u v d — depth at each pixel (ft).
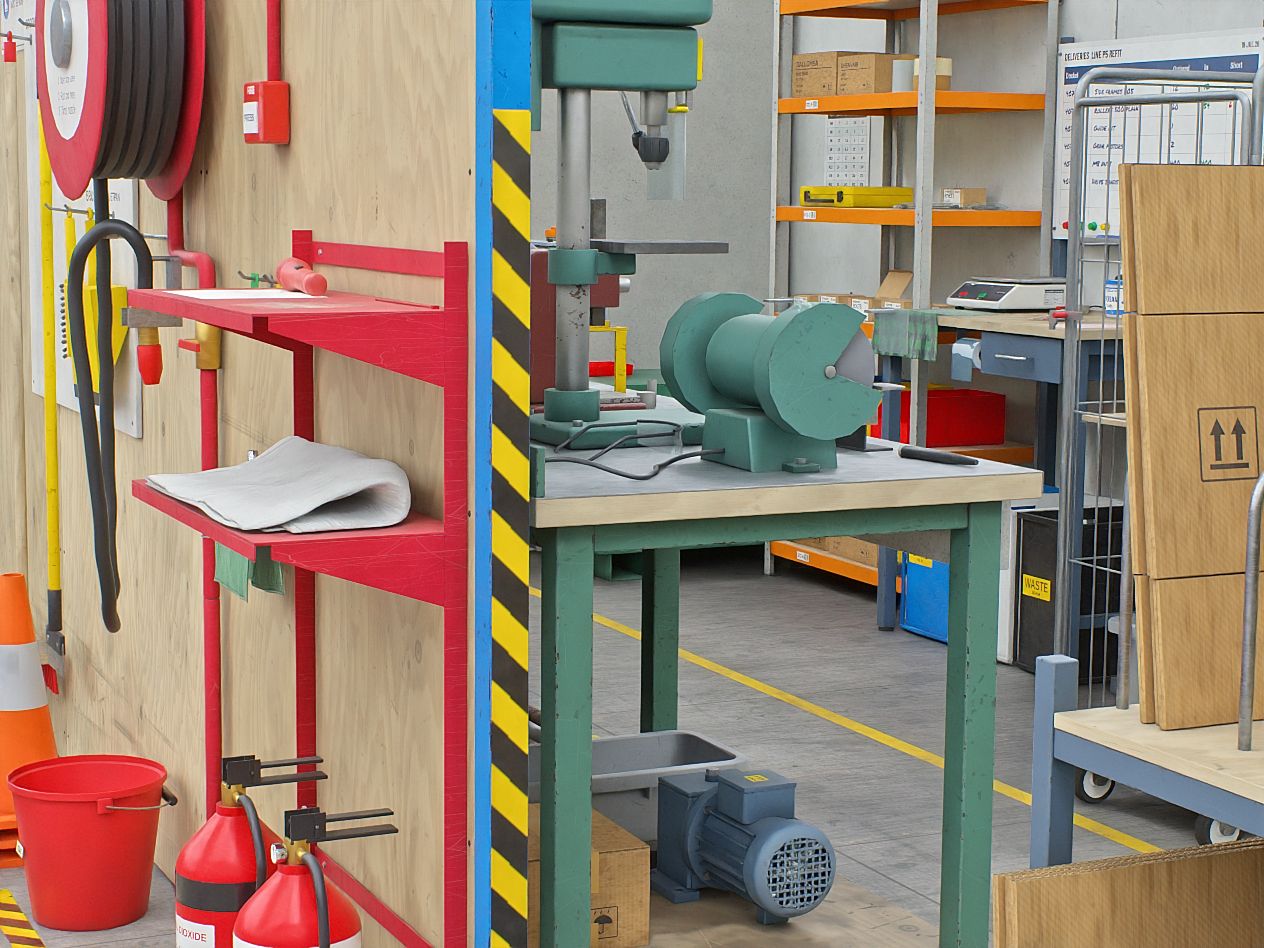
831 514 9.586
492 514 8.699
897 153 24.855
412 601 9.543
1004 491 9.804
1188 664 5.753
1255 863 6.124
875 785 16.083
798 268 26.904
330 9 10.169
